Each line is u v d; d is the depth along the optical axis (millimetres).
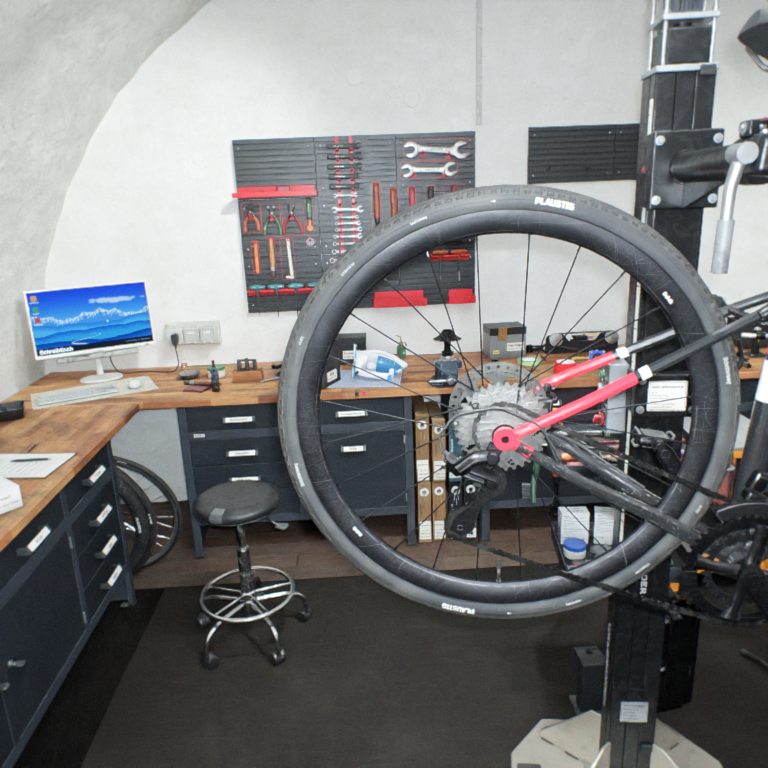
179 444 3832
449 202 909
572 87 3408
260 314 3649
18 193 2877
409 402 3115
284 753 2105
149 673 2488
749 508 952
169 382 3351
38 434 2658
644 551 1035
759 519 962
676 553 1949
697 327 931
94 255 3516
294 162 3419
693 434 982
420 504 3292
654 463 1603
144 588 3047
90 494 2508
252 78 3322
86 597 2428
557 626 2663
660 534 1024
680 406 1506
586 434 2010
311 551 3309
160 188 3439
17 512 1981
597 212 894
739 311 929
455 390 1058
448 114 3413
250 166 3406
